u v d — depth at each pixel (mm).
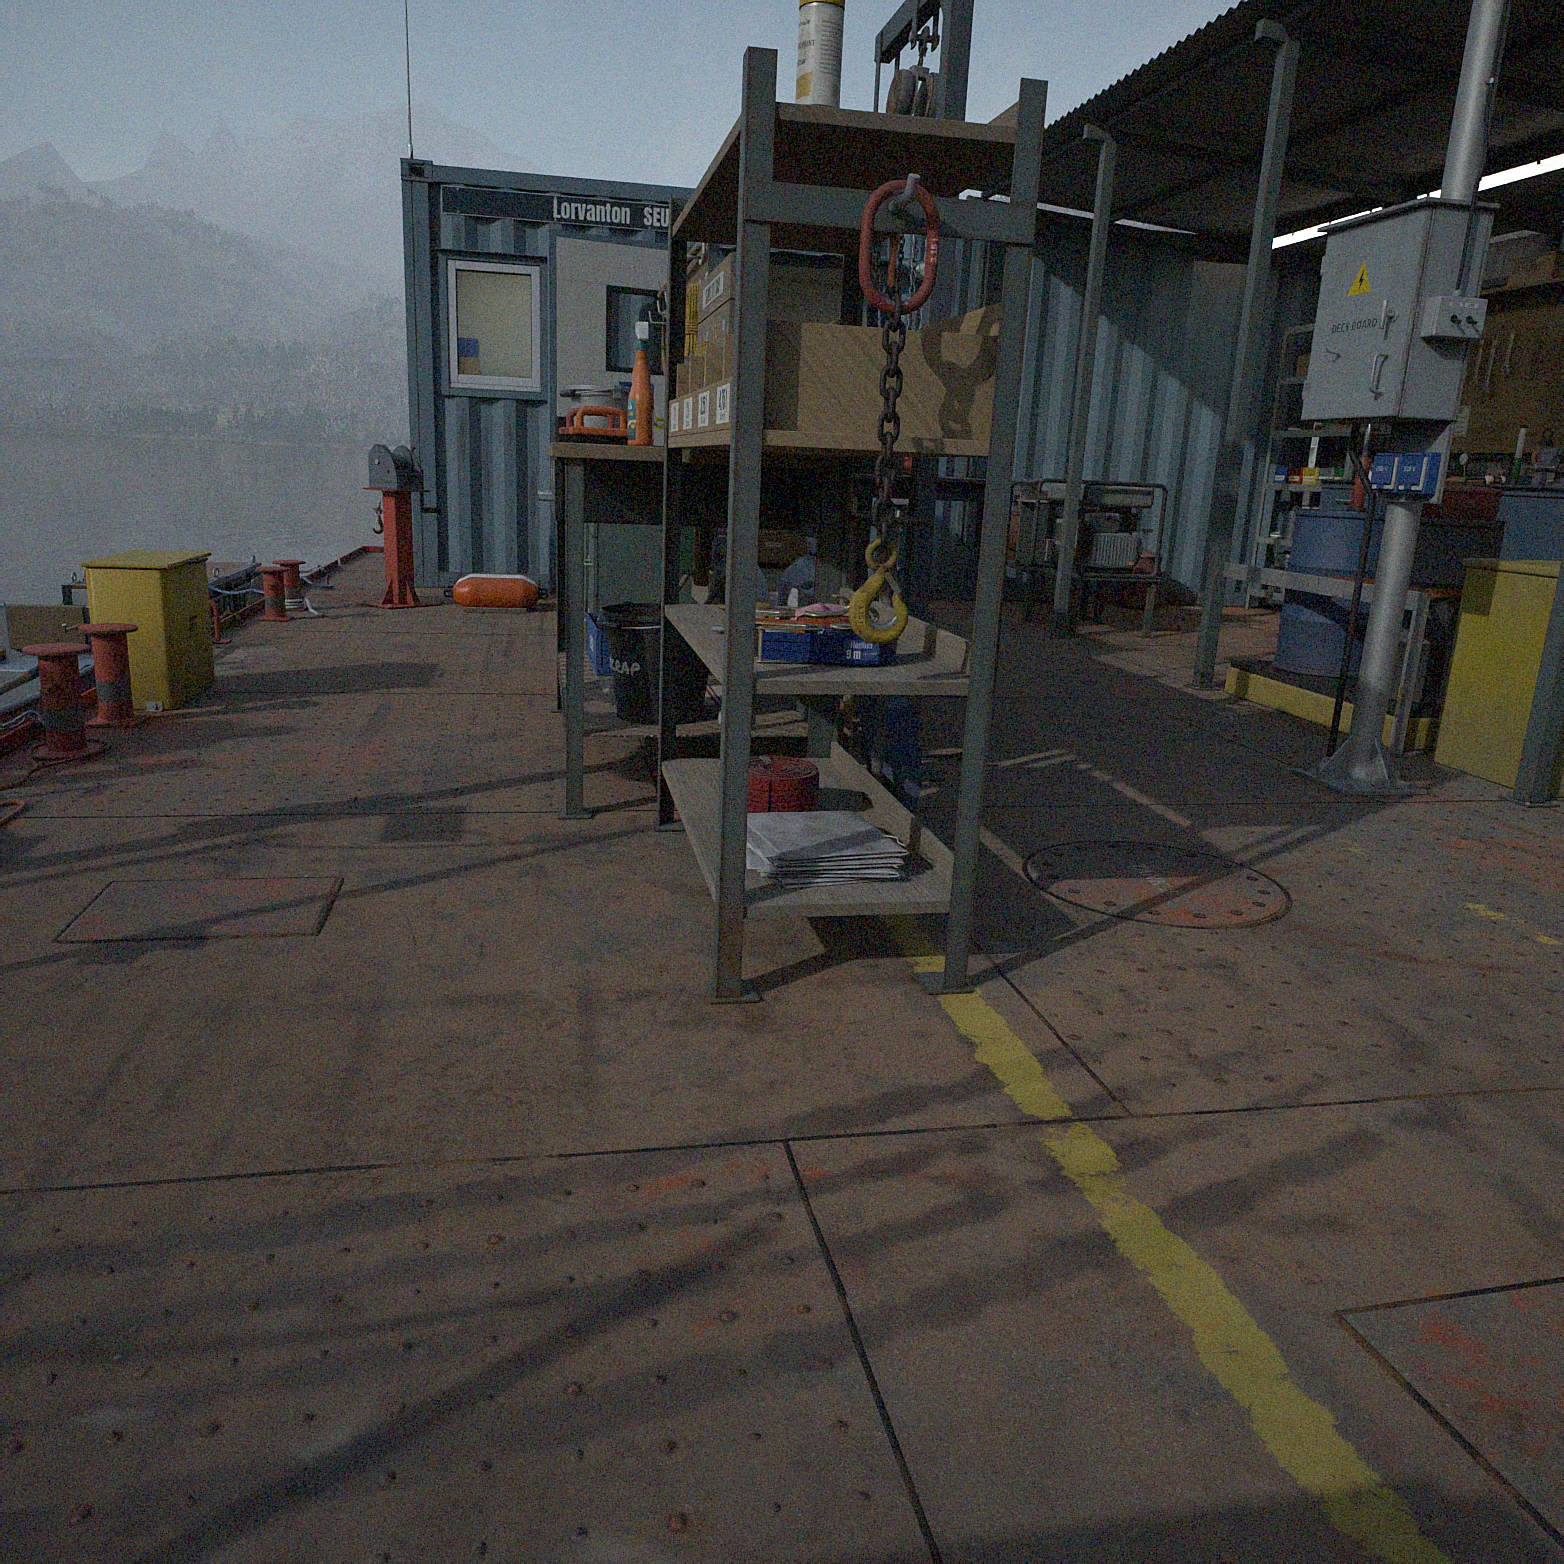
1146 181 6823
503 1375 1120
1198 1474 1044
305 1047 1713
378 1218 1339
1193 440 8249
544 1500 988
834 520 2733
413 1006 1853
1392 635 3393
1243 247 7822
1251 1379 1158
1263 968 2151
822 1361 1155
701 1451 1044
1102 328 7909
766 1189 1426
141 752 3273
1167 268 7888
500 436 7364
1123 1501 1013
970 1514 993
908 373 1754
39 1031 1723
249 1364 1119
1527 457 6595
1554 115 5122
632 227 7188
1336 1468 1057
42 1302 1186
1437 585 4015
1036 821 3004
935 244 1626
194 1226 1312
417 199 6932
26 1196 1350
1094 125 5817
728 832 1845
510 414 7332
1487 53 3021
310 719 3757
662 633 2689
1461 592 3999
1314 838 2967
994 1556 955
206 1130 1497
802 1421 1082
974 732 1880
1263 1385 1151
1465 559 3730
